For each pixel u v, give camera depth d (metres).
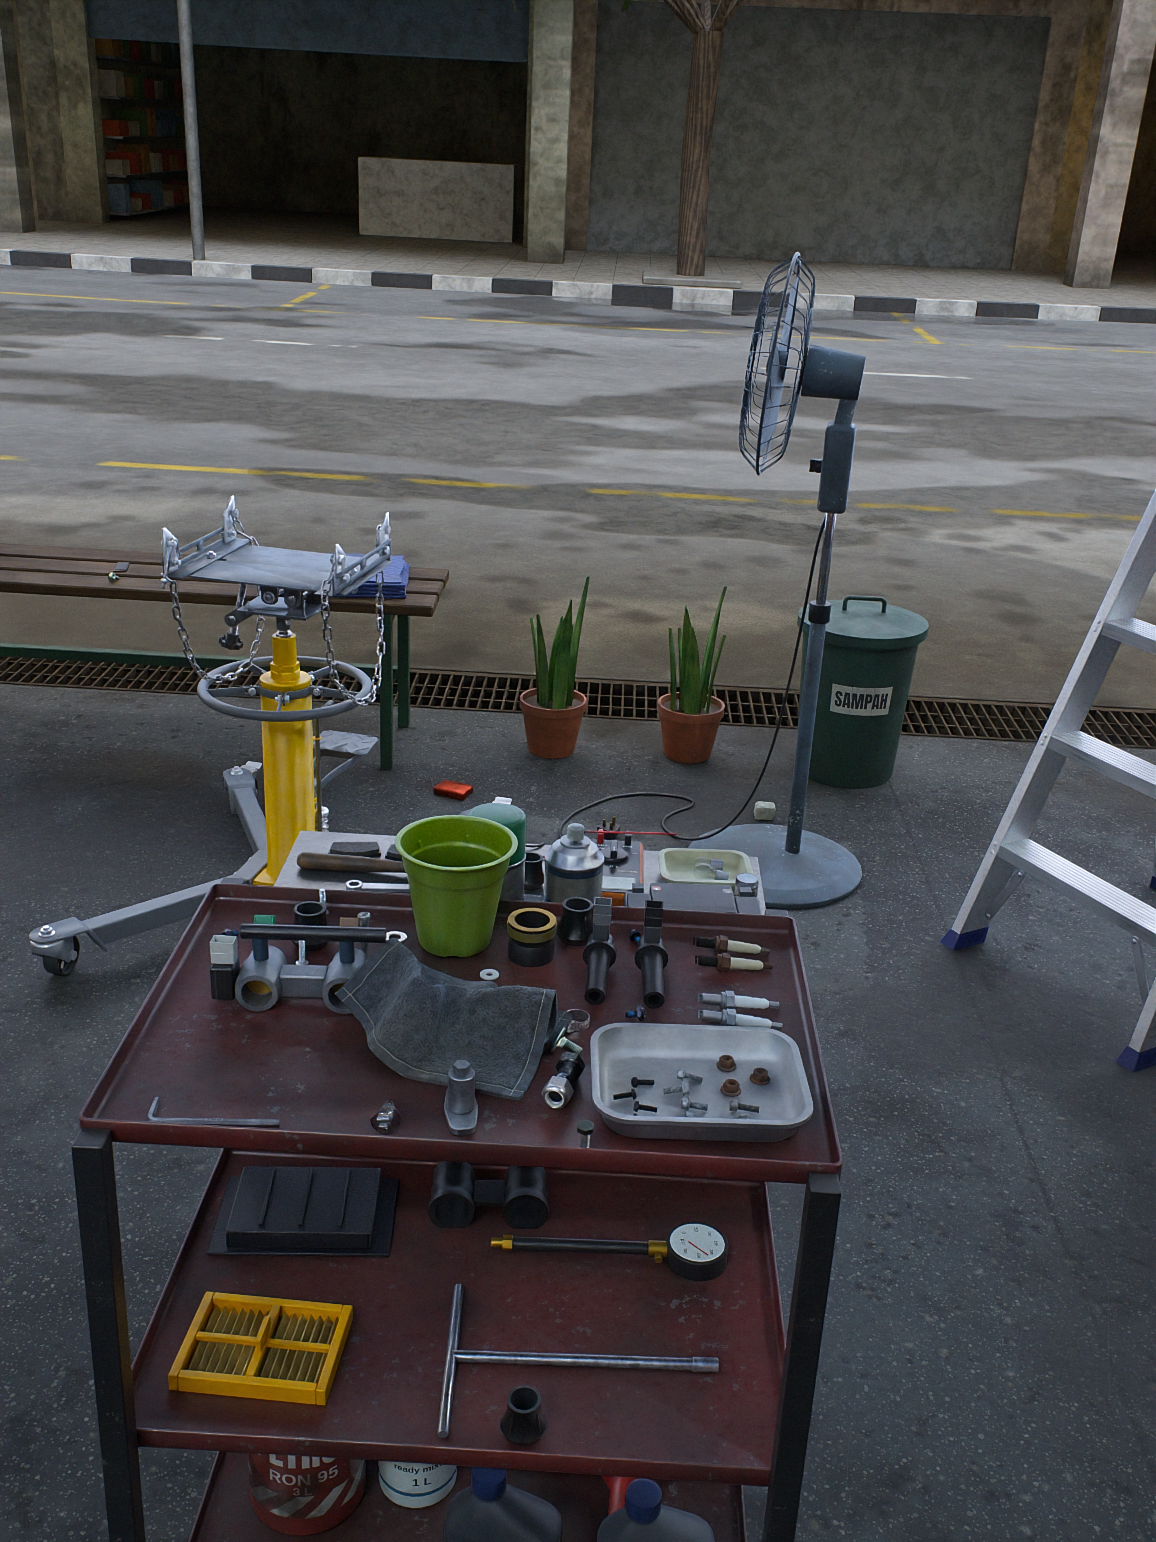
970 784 3.952
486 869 1.402
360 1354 1.407
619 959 1.465
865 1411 1.990
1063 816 3.789
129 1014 2.773
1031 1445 1.953
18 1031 2.708
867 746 3.838
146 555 3.981
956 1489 1.884
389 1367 1.394
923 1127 2.564
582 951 1.476
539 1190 1.579
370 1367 1.393
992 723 4.379
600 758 4.002
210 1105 1.222
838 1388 2.023
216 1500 1.679
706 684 3.987
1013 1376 2.059
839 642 3.714
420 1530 1.654
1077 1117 2.613
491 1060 1.287
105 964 2.930
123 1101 1.222
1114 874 3.498
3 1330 2.055
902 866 3.485
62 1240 2.219
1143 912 2.826
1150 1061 2.766
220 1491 1.690
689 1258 1.512
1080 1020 2.904
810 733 3.296
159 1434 1.297
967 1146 2.522
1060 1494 1.886
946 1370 2.062
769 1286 1.513
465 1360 1.398
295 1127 1.200
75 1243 2.214
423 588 3.821
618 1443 1.326
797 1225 2.318
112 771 3.780
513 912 1.459
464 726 4.171
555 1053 1.311
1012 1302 2.189
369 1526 1.656
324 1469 1.606
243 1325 1.422
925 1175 2.445
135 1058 1.278
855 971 3.033
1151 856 3.597
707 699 3.957
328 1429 1.326
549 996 1.304
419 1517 1.669
